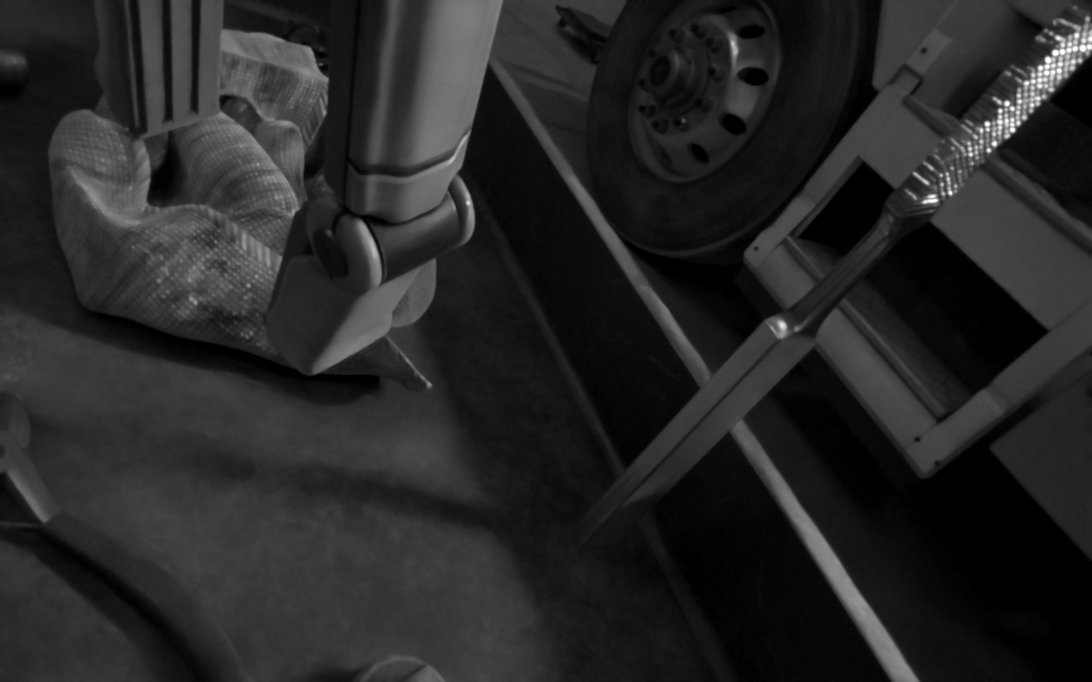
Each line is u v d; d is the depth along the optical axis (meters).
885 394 1.544
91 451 0.213
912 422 1.492
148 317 0.239
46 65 0.336
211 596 0.199
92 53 0.360
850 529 1.826
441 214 0.084
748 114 2.045
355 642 0.208
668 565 0.286
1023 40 1.661
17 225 0.260
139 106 0.114
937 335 1.660
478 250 0.394
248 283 0.244
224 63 0.311
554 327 0.364
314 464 0.245
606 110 2.506
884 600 1.681
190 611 0.186
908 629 1.644
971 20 1.555
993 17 1.572
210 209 0.254
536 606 0.246
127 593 0.185
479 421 0.297
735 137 2.084
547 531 0.272
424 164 0.074
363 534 0.235
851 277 0.200
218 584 0.202
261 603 0.204
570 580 0.260
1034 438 1.336
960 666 1.635
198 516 0.214
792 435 2.027
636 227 2.334
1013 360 1.525
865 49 1.790
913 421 1.490
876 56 1.640
